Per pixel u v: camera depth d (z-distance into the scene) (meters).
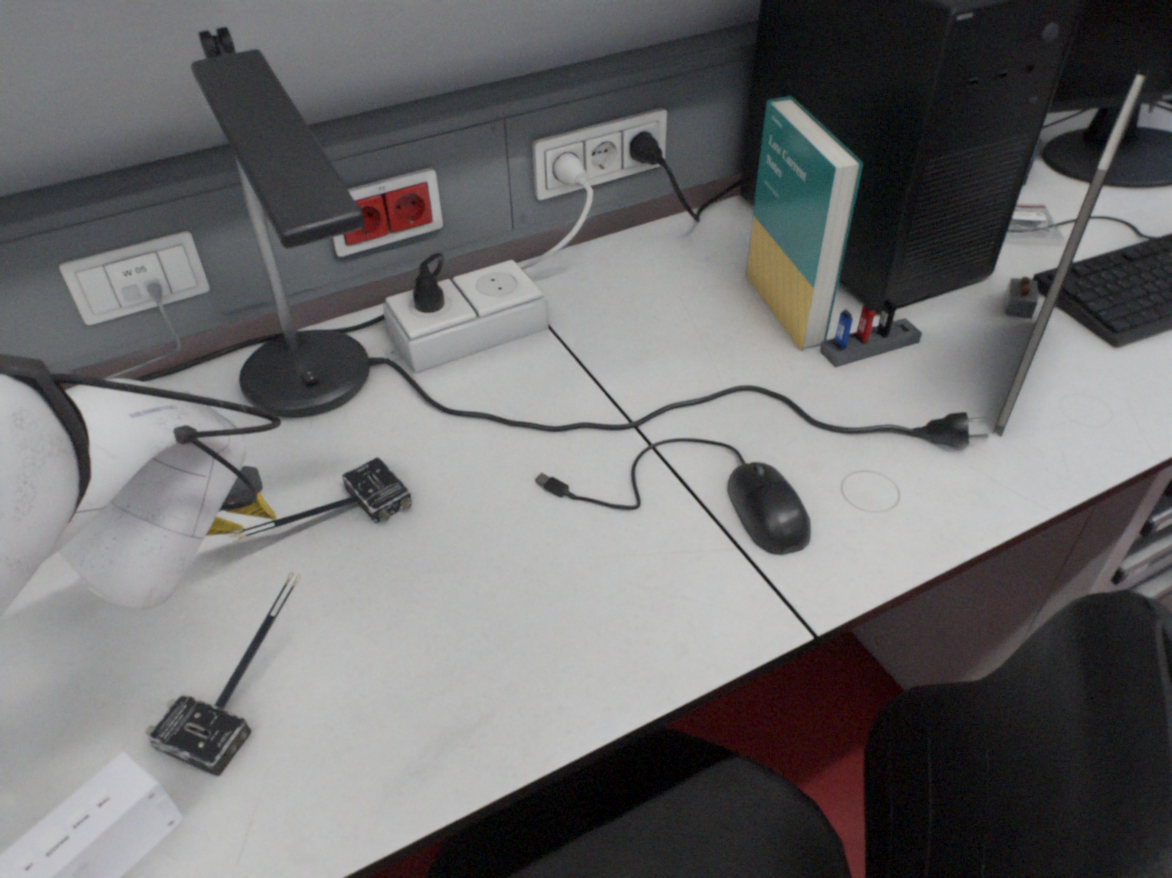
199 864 0.704
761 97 1.255
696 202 1.475
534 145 1.183
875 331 1.133
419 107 1.134
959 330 1.157
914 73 0.992
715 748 1.098
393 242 1.179
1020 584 1.423
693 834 1.022
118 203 0.995
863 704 1.793
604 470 0.994
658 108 1.246
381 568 0.905
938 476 0.979
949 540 0.916
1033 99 1.047
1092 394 1.067
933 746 0.749
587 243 1.316
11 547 0.353
